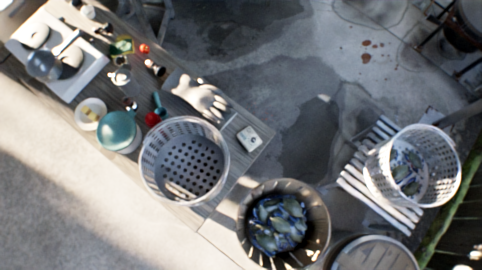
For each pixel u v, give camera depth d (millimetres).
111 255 1808
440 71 2233
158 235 1853
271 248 1399
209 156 1196
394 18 2330
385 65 2217
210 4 2275
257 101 2096
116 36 1308
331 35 2256
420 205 1256
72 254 1794
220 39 2202
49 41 1208
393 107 2136
